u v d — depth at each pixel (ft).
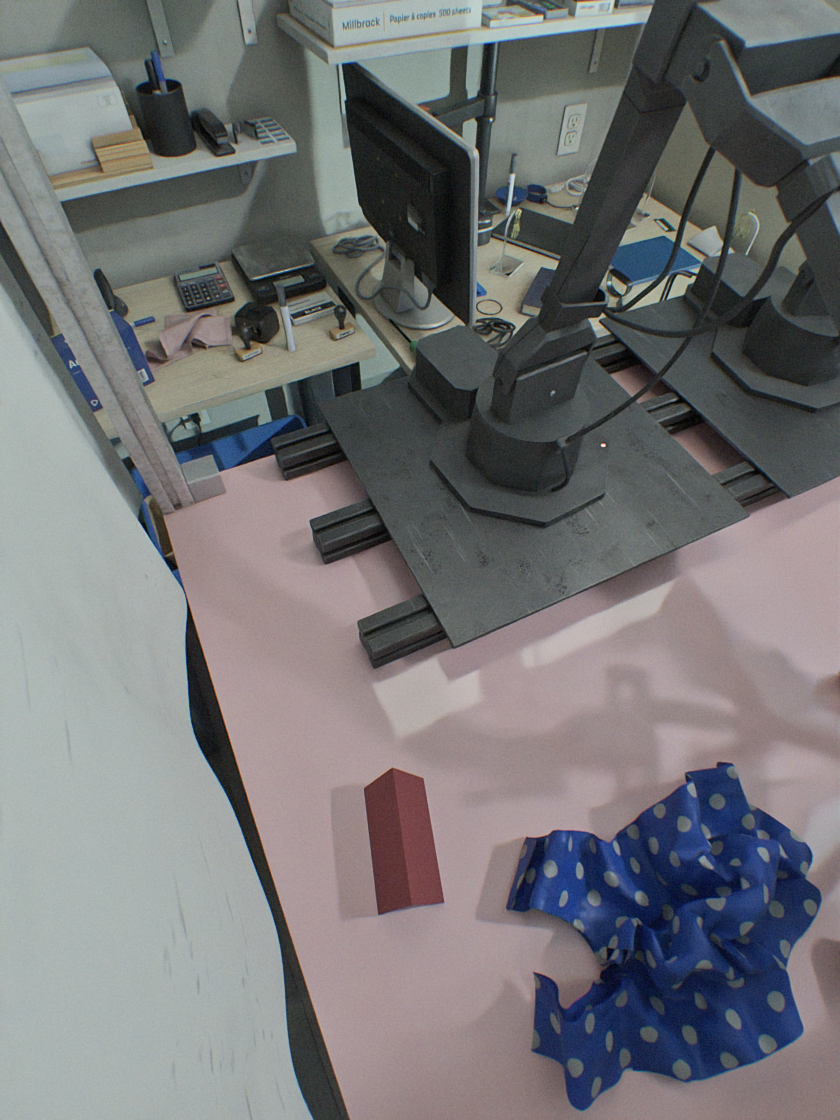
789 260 4.295
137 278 4.232
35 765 0.660
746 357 2.602
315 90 3.848
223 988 1.007
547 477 2.090
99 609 1.271
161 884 0.891
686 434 2.574
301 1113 1.248
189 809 1.201
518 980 1.456
